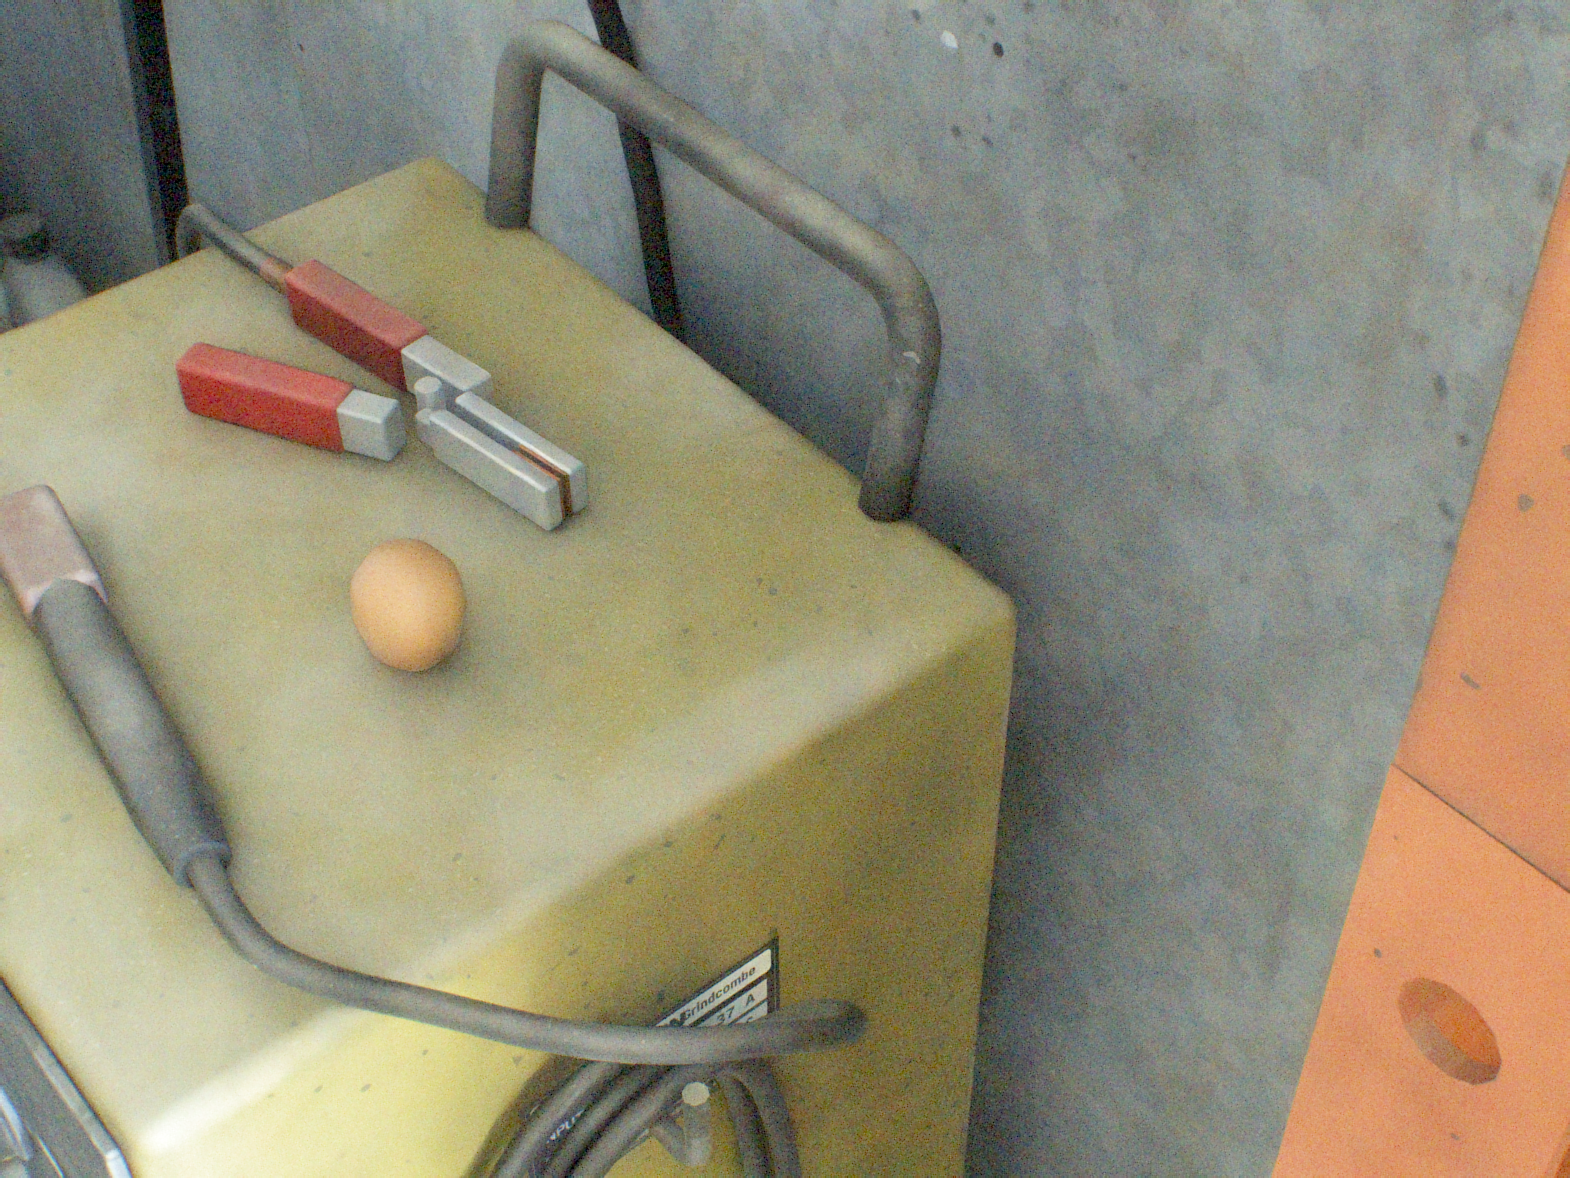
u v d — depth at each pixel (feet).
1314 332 2.561
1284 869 3.108
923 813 3.007
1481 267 2.318
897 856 3.026
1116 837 3.424
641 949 2.708
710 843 2.678
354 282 3.375
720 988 2.894
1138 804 3.330
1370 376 2.522
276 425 3.078
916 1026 3.382
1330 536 2.704
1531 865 1.134
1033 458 3.127
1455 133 2.263
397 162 4.387
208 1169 2.360
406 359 3.112
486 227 3.482
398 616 2.642
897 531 2.964
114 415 3.140
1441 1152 1.315
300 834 2.579
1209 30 2.470
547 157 3.871
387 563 2.653
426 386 3.033
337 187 4.693
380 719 2.713
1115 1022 3.701
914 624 2.835
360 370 3.217
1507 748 1.106
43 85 6.007
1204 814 3.203
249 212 5.192
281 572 2.904
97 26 5.432
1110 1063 3.782
